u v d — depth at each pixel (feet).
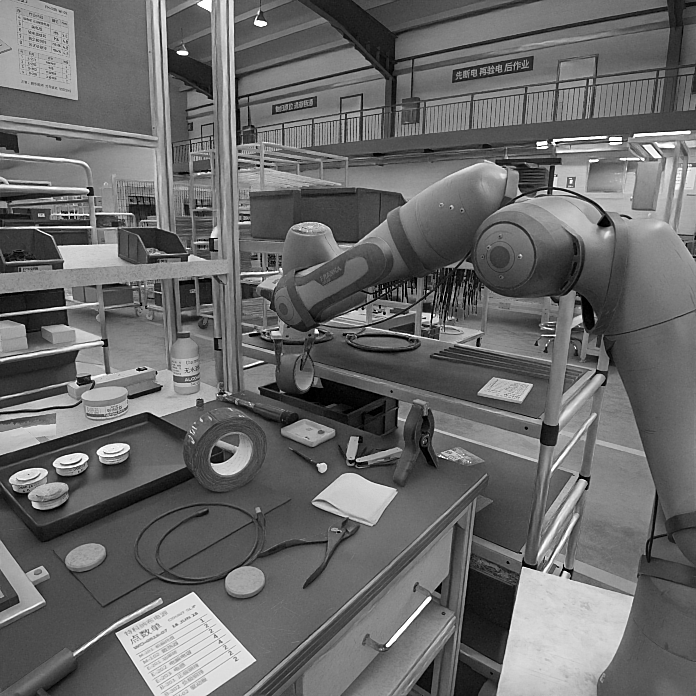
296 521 2.490
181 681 1.571
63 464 2.807
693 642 1.608
